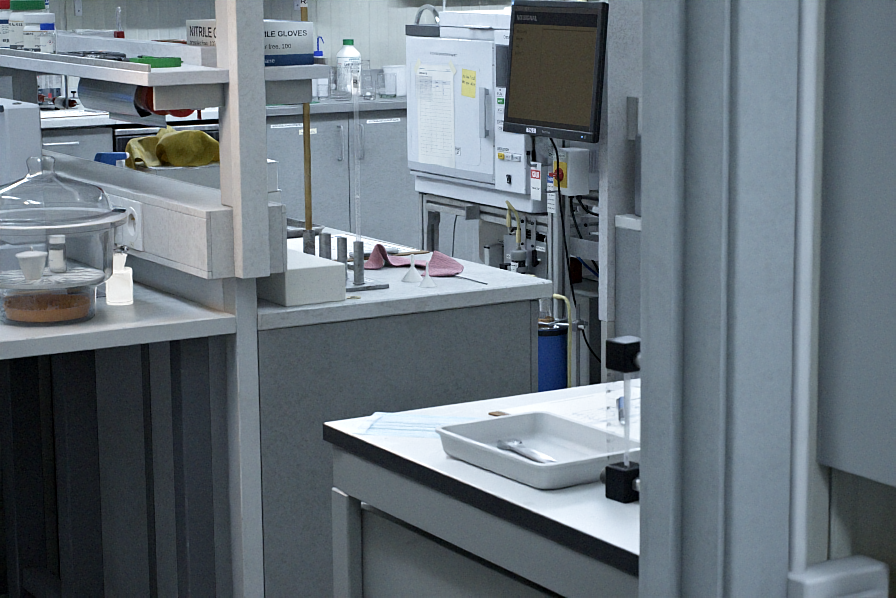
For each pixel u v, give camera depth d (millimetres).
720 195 1471
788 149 1476
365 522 2334
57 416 3586
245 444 3385
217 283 3398
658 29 1496
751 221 1471
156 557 3862
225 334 3388
